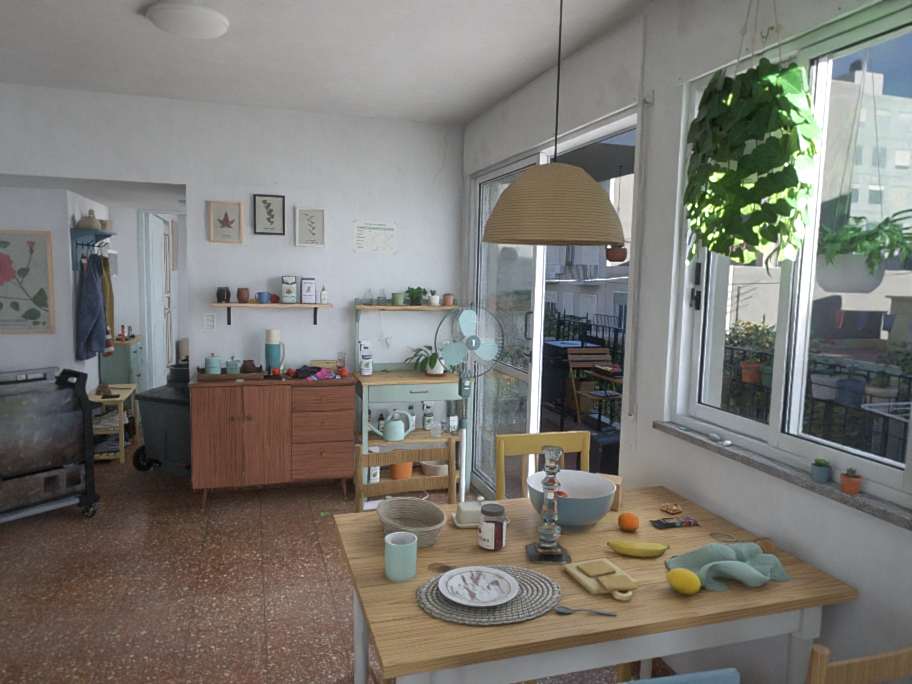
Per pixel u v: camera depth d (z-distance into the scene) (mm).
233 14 2632
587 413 6041
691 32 2181
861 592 1607
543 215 1517
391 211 4463
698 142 1778
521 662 1401
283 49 3040
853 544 1627
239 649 2546
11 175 3836
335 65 3262
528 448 2545
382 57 3122
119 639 2595
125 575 3129
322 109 4170
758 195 1548
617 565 1697
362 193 4391
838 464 1709
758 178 1551
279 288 4297
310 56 3132
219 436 3871
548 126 3231
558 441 2576
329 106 4089
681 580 1535
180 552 3394
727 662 2064
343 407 4074
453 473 2456
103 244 5451
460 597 1472
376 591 1531
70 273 4597
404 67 3268
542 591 1535
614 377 4933
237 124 4113
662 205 2369
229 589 3017
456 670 1357
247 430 3915
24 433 3526
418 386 4217
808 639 1635
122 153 3939
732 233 1591
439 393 4265
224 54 3131
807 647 1638
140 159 3971
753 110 1568
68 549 3399
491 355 3655
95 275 4730
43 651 2504
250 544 3511
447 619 1403
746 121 1620
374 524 1933
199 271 4140
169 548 3439
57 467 3719
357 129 4336
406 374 4424
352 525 1922
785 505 1834
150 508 3996
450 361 3619
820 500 1721
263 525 3773
